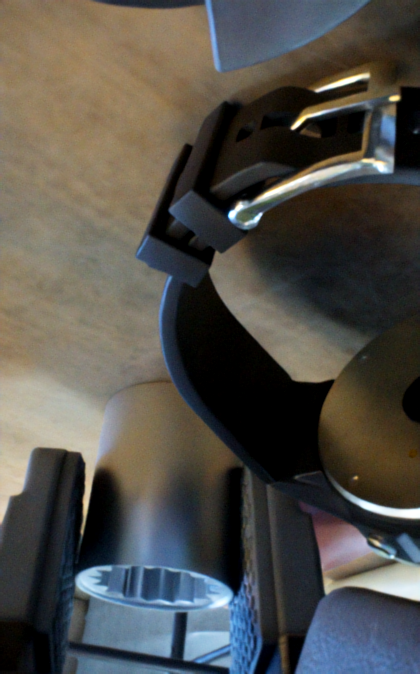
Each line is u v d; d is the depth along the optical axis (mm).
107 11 101
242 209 94
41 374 183
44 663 139
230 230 98
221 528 165
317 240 135
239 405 134
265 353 148
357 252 137
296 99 102
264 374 145
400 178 89
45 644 134
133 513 161
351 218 130
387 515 120
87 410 196
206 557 159
